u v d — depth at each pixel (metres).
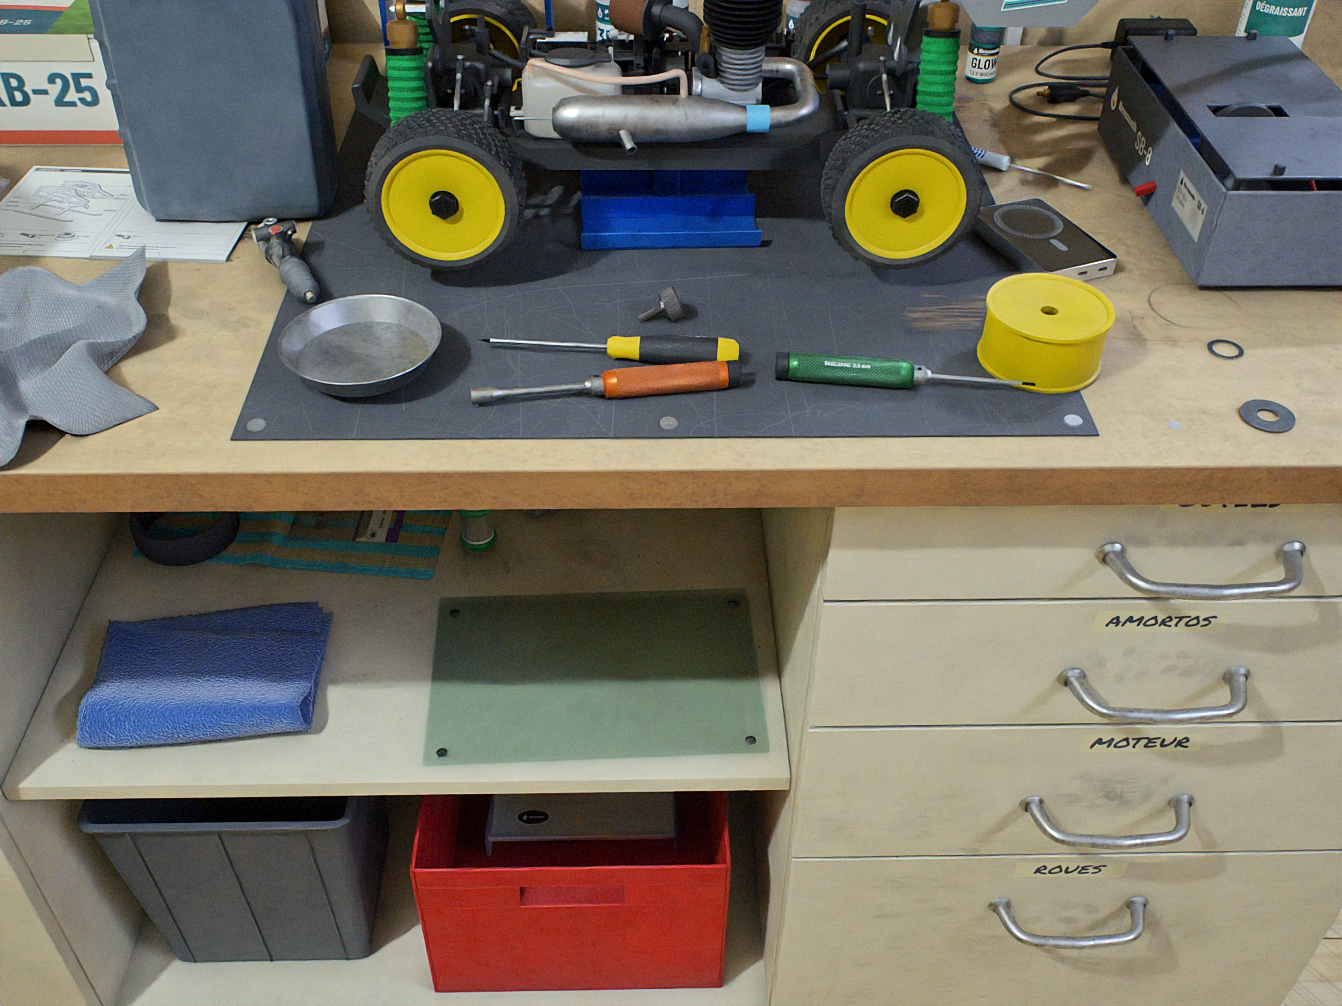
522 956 1.315
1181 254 1.000
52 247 1.012
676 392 0.870
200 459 0.818
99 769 1.117
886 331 0.936
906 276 0.994
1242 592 0.883
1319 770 1.085
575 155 0.972
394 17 1.277
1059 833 1.074
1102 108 1.166
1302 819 1.129
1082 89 1.243
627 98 0.936
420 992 1.358
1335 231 0.950
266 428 0.839
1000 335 0.878
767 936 1.348
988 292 0.978
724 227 1.041
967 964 1.271
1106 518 0.895
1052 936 1.174
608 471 0.816
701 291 0.974
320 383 0.838
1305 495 0.844
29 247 1.012
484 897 1.245
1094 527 0.900
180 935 1.331
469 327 0.932
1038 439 0.845
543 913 1.265
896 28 0.986
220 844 1.211
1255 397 0.883
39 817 1.175
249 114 0.978
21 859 1.144
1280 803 1.113
